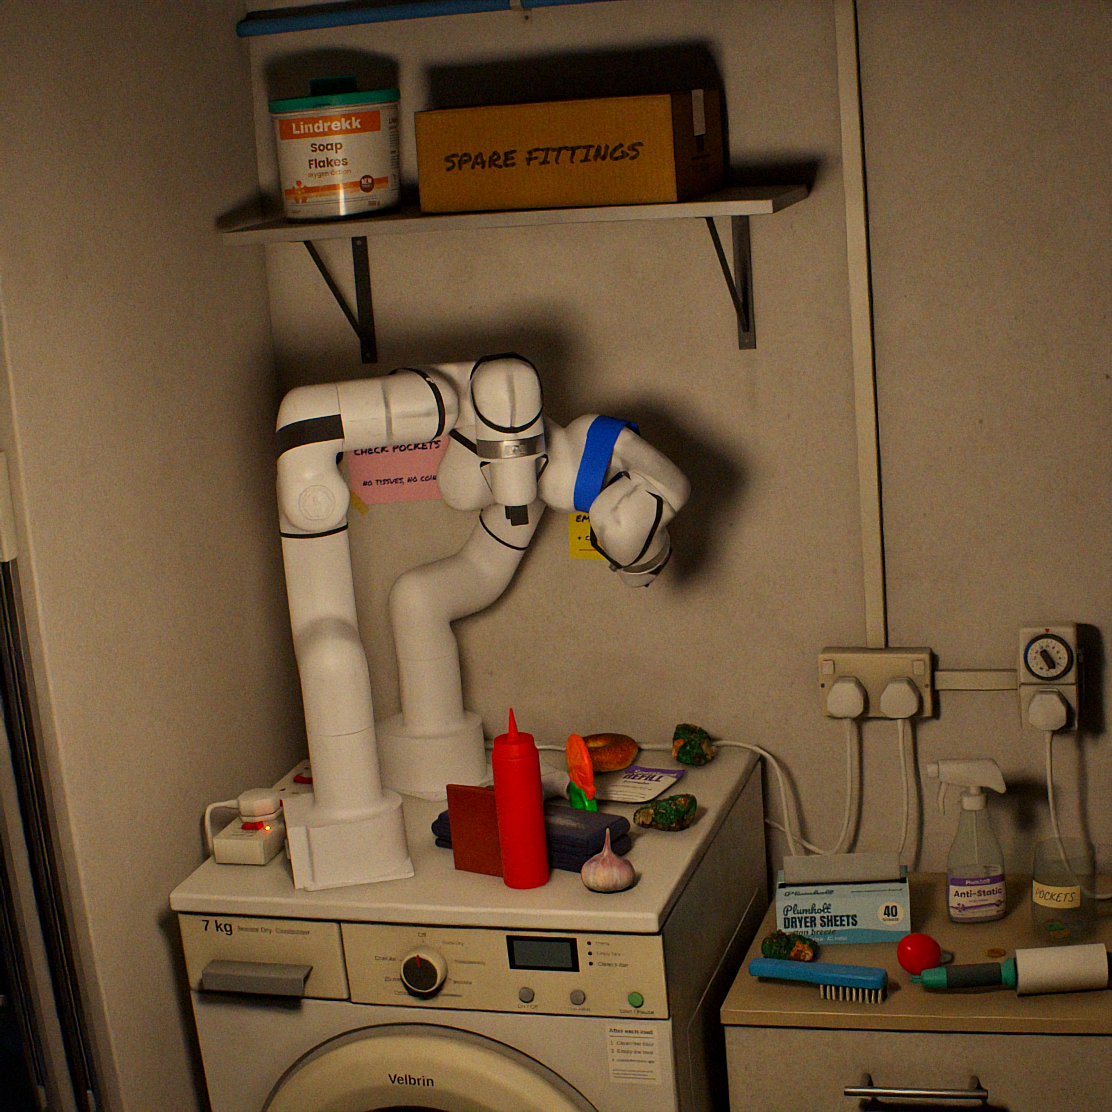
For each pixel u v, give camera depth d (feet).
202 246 8.611
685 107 8.091
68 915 7.656
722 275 8.868
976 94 8.444
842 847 9.474
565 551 9.350
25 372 7.228
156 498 8.256
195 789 8.595
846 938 8.676
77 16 7.462
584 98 8.139
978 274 8.651
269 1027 8.055
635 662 9.428
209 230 8.671
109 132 7.769
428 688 8.808
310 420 7.540
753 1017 8.136
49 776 7.546
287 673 9.527
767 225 8.771
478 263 9.065
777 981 8.370
